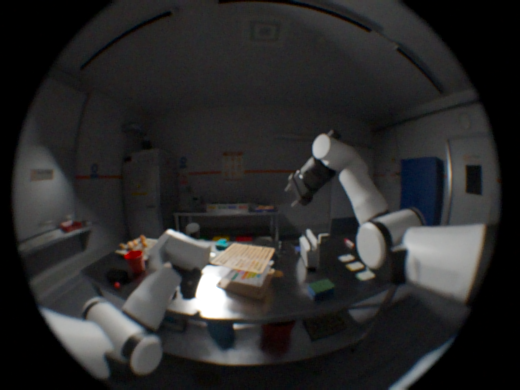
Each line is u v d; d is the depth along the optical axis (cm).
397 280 12.3
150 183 216.9
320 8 44.1
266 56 139.4
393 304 85.6
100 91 109.1
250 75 184.2
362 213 24.4
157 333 61.4
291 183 51.4
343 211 313.5
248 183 308.0
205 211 247.0
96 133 134.1
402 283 11.7
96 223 117.2
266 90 230.3
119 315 10.7
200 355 53.0
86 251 114.2
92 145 131.0
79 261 93.7
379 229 16.8
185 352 52.5
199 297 47.4
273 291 53.0
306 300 45.6
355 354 50.3
